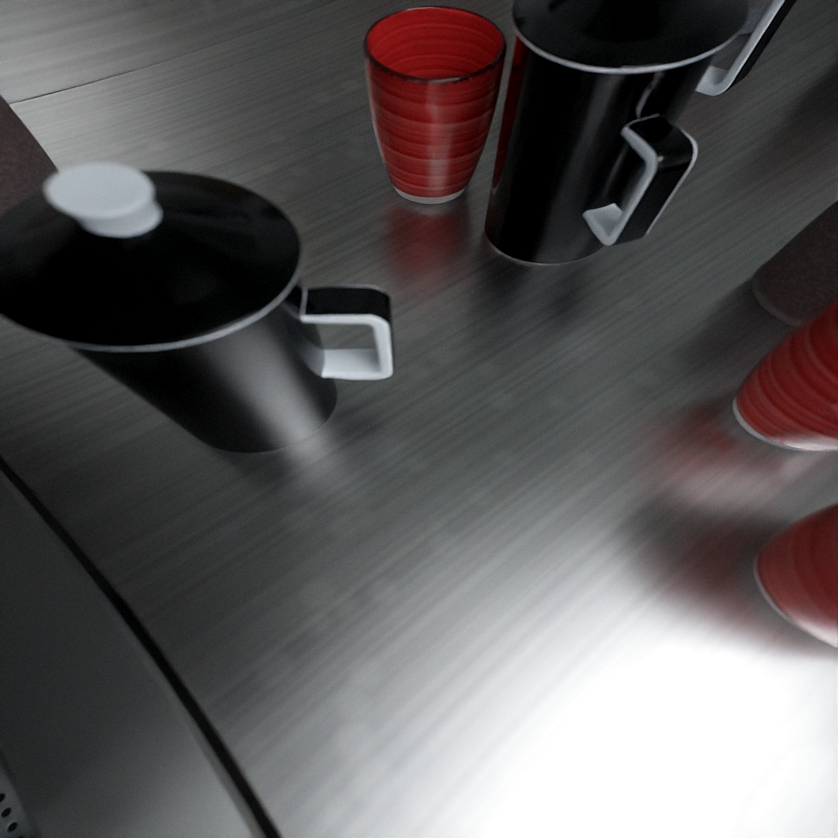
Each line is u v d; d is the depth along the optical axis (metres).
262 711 0.201
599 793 0.191
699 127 0.388
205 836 0.186
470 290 0.313
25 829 0.314
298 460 0.253
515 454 0.256
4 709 0.204
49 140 0.373
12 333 0.291
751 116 0.392
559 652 0.211
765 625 0.218
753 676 0.209
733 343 0.292
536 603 0.220
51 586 0.224
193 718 0.203
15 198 0.278
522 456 0.255
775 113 0.393
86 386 0.275
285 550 0.230
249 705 0.202
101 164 0.148
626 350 0.290
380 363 0.218
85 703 0.204
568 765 0.194
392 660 0.209
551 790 0.191
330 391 0.251
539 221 0.293
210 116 0.393
